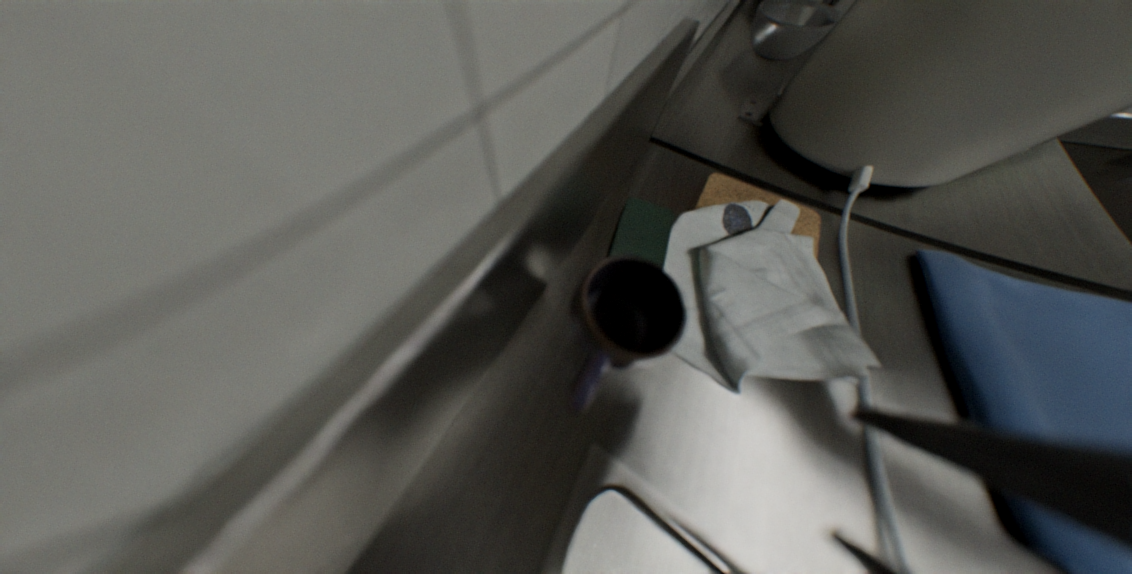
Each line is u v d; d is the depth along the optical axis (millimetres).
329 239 75
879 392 258
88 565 76
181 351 63
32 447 57
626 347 227
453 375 158
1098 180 587
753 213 350
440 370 136
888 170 377
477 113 100
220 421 79
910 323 298
